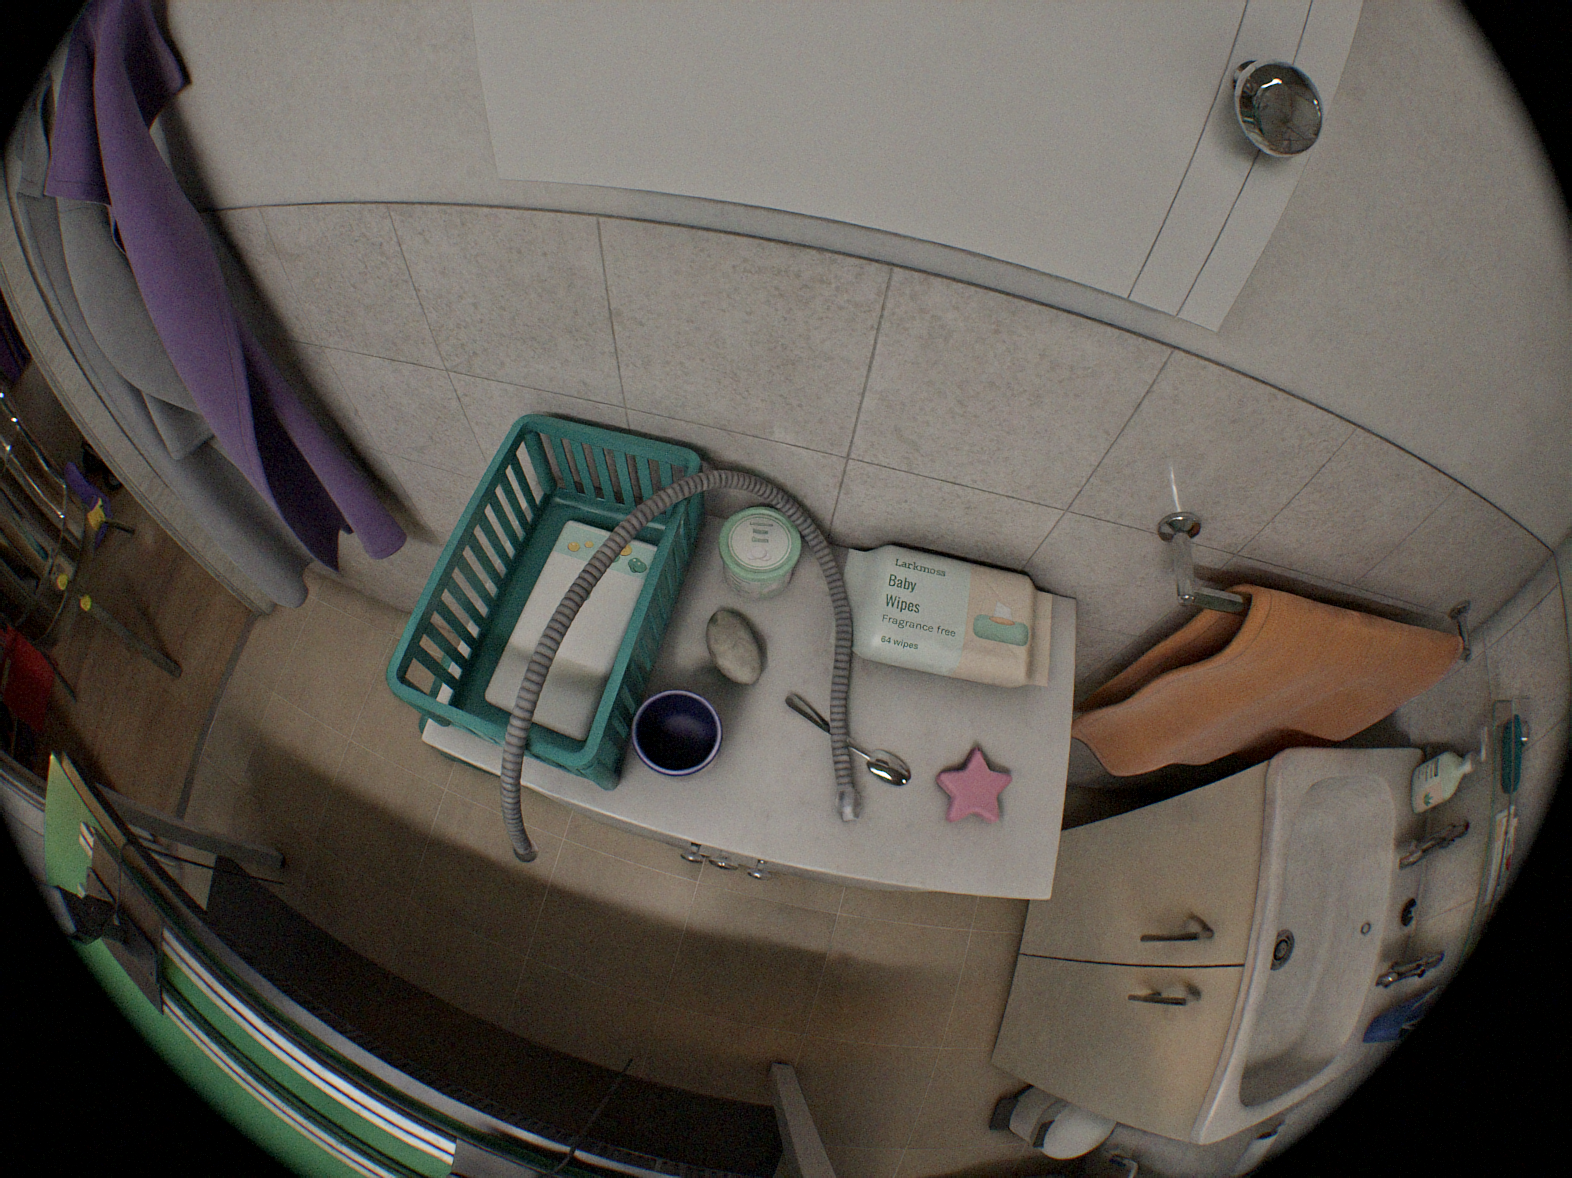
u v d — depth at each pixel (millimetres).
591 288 463
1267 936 412
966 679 571
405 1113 293
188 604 1360
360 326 561
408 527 961
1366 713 506
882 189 221
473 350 553
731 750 540
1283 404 371
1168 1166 415
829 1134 811
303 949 753
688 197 386
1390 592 486
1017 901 1151
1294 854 569
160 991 239
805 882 1181
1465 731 431
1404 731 587
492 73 205
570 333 508
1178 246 200
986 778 515
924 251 379
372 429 727
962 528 594
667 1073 895
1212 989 450
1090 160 186
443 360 576
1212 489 462
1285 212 268
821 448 552
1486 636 444
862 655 576
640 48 192
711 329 471
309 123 365
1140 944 653
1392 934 346
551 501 668
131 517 1490
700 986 1029
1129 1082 465
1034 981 888
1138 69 153
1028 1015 836
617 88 207
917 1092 876
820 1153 479
